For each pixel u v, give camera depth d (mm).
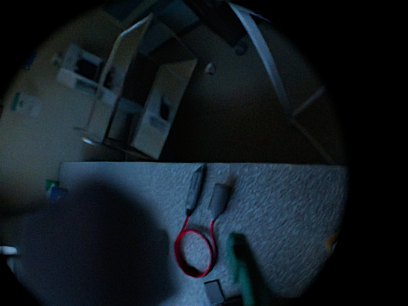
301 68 896
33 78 1483
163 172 361
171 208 327
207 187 275
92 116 1367
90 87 1641
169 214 328
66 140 1801
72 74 1468
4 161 1376
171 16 1545
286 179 193
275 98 1016
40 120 1592
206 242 246
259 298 85
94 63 1693
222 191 230
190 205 272
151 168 394
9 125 1381
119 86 1042
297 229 175
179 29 1711
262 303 81
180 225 304
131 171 458
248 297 91
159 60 2122
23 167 1510
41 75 1537
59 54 1411
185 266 279
